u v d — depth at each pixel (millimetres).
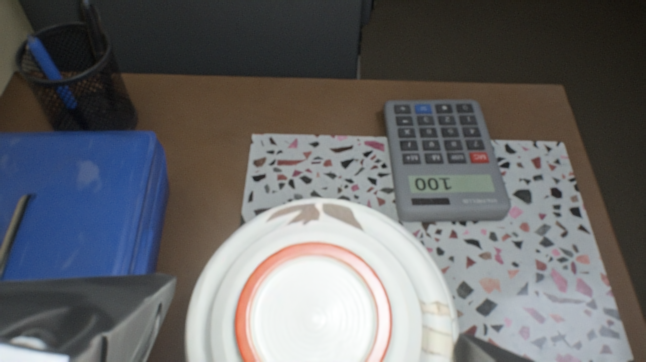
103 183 411
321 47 634
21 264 369
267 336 105
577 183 517
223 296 114
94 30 476
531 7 1924
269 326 105
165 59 655
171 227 484
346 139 548
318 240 114
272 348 104
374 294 104
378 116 569
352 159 532
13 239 373
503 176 520
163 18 608
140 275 119
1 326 70
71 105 482
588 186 515
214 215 492
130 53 650
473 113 552
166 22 612
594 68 1731
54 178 414
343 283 107
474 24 1863
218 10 597
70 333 80
